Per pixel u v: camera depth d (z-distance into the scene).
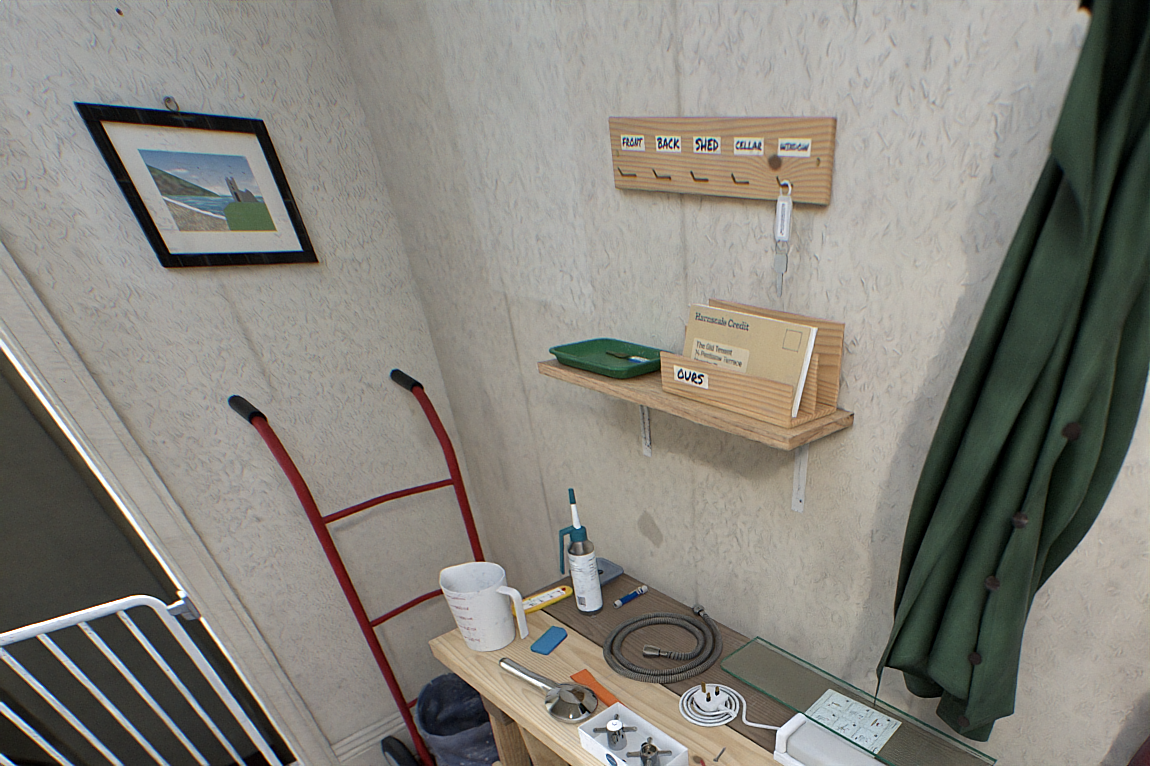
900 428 0.879
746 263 0.906
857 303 0.830
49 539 4.179
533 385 1.388
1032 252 0.595
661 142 0.883
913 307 0.786
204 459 1.342
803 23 0.715
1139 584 0.776
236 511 1.423
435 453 1.703
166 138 1.116
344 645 1.746
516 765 1.467
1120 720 0.881
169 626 1.444
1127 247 0.550
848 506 1.004
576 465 1.434
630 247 1.026
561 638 1.254
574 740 1.049
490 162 1.137
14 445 3.902
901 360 0.830
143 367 1.219
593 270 1.104
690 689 1.148
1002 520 0.692
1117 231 0.543
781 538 1.134
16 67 0.989
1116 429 0.684
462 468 1.780
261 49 1.165
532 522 1.700
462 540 1.880
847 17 0.686
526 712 1.097
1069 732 0.945
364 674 1.829
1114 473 0.714
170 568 1.379
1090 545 0.791
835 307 0.852
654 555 1.411
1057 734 0.961
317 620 1.661
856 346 0.861
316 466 1.502
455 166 1.202
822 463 0.995
